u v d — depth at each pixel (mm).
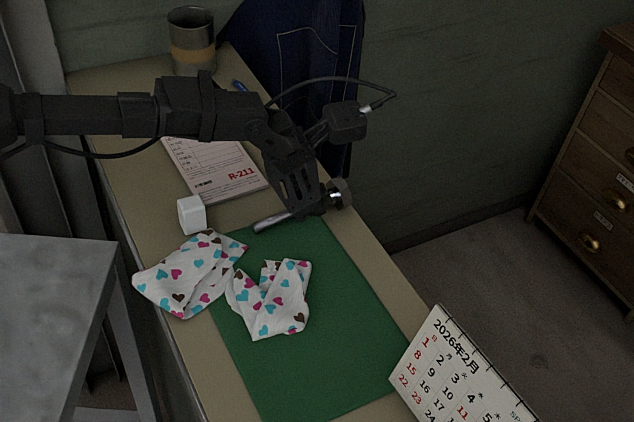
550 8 1539
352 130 726
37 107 591
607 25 1706
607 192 1805
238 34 1156
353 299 769
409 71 1455
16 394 771
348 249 827
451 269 2007
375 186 1718
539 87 1760
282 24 1140
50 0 956
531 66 1671
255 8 1122
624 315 1936
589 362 1808
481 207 2100
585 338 1864
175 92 651
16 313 850
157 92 661
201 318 735
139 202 855
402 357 670
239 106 665
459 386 607
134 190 870
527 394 1721
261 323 712
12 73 972
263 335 712
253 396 671
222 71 1084
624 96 1676
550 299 1955
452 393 616
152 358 1389
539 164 2082
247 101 675
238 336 720
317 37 1151
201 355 701
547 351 1822
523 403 554
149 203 855
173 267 761
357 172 1634
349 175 1626
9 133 570
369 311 759
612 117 1730
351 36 1198
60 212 1212
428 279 1971
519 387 1733
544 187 2051
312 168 754
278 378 688
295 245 822
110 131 619
